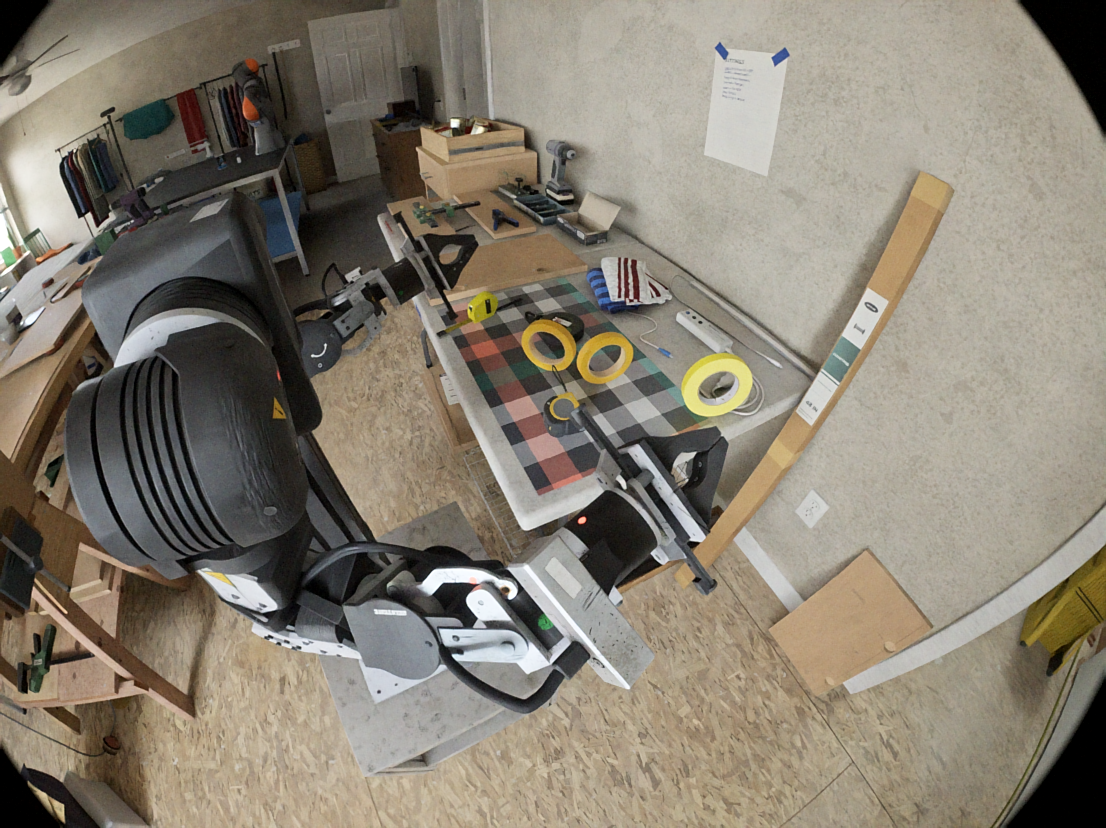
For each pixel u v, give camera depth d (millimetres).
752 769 849
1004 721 709
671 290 1105
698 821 770
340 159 4563
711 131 923
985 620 549
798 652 1025
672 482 289
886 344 707
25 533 477
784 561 1164
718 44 776
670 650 1120
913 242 538
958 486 612
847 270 740
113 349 195
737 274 1038
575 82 1345
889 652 775
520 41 1555
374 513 1476
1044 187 323
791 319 923
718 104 865
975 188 439
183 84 3204
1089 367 329
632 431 753
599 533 270
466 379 861
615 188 1392
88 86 2532
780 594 1191
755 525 1260
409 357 2115
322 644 277
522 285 1129
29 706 574
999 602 519
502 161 1723
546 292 1098
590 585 205
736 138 866
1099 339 302
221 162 2525
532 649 236
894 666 790
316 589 294
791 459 859
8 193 2511
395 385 1967
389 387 1958
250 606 255
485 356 910
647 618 1196
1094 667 546
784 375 857
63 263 2137
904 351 672
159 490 131
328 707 994
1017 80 279
